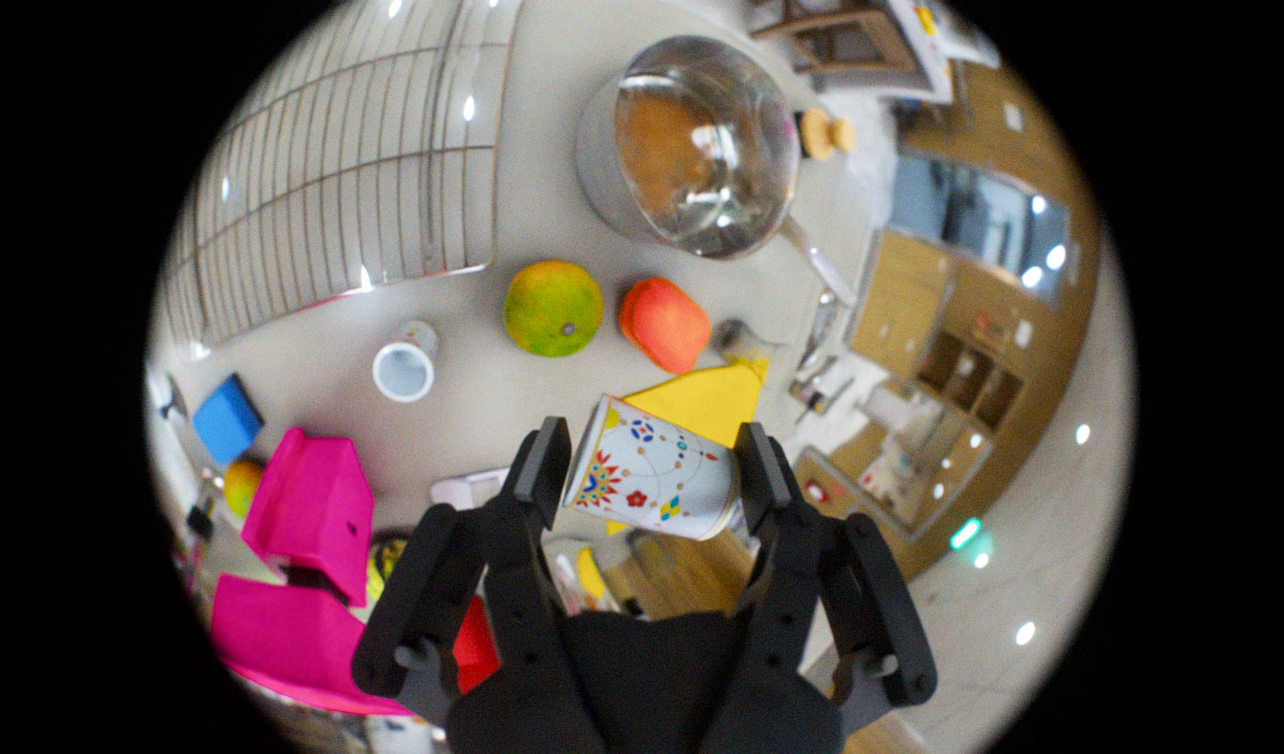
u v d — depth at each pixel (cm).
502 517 6.5
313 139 5.6
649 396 35.7
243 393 9.2
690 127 19.7
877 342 227.2
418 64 7.1
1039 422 91.6
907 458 559.8
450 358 21.9
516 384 26.6
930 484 460.1
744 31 62.0
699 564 54.2
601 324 27.9
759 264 33.8
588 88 14.6
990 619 48.0
